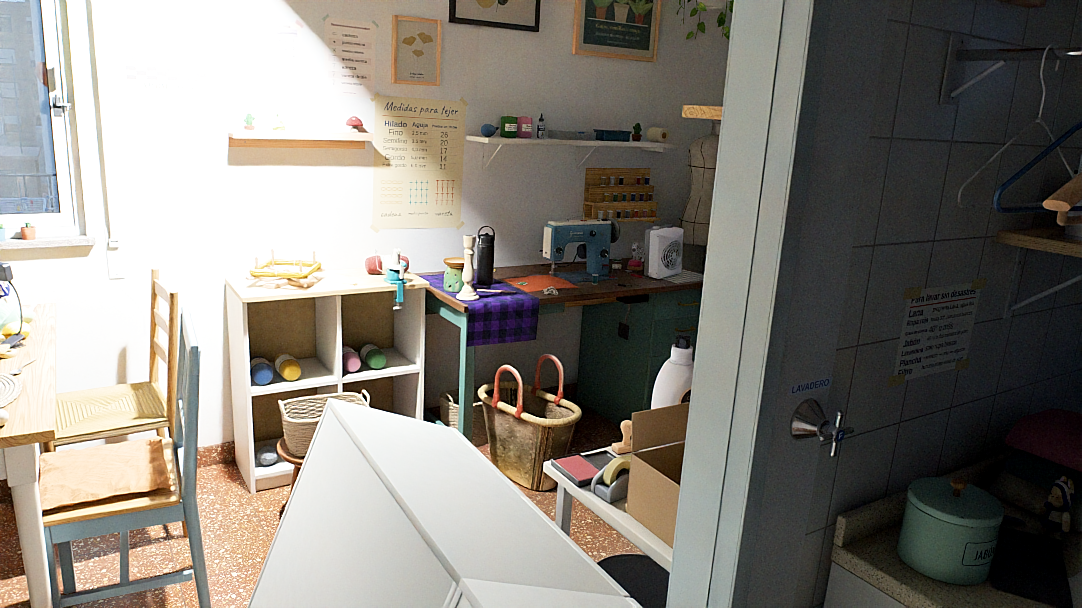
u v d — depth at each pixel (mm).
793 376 1049
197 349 1938
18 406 1812
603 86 3706
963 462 1380
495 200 3547
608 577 1350
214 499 2880
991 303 1292
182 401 2225
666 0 3777
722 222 1044
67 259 2691
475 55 3318
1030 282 1349
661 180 4043
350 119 3033
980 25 1082
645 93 3849
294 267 3130
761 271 995
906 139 1054
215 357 3050
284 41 2894
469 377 3013
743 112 994
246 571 2458
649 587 1748
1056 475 1271
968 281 1234
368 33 3053
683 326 3571
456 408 3342
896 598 1091
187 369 2156
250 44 2834
